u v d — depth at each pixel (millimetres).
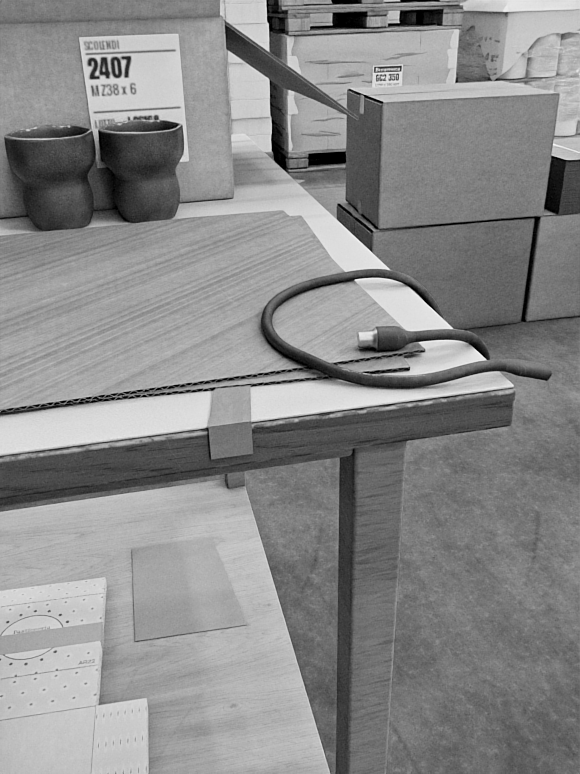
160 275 641
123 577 1327
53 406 451
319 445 447
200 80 829
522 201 2507
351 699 638
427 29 4896
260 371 474
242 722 1057
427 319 557
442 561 1608
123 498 1537
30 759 987
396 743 1222
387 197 2404
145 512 1494
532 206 2523
